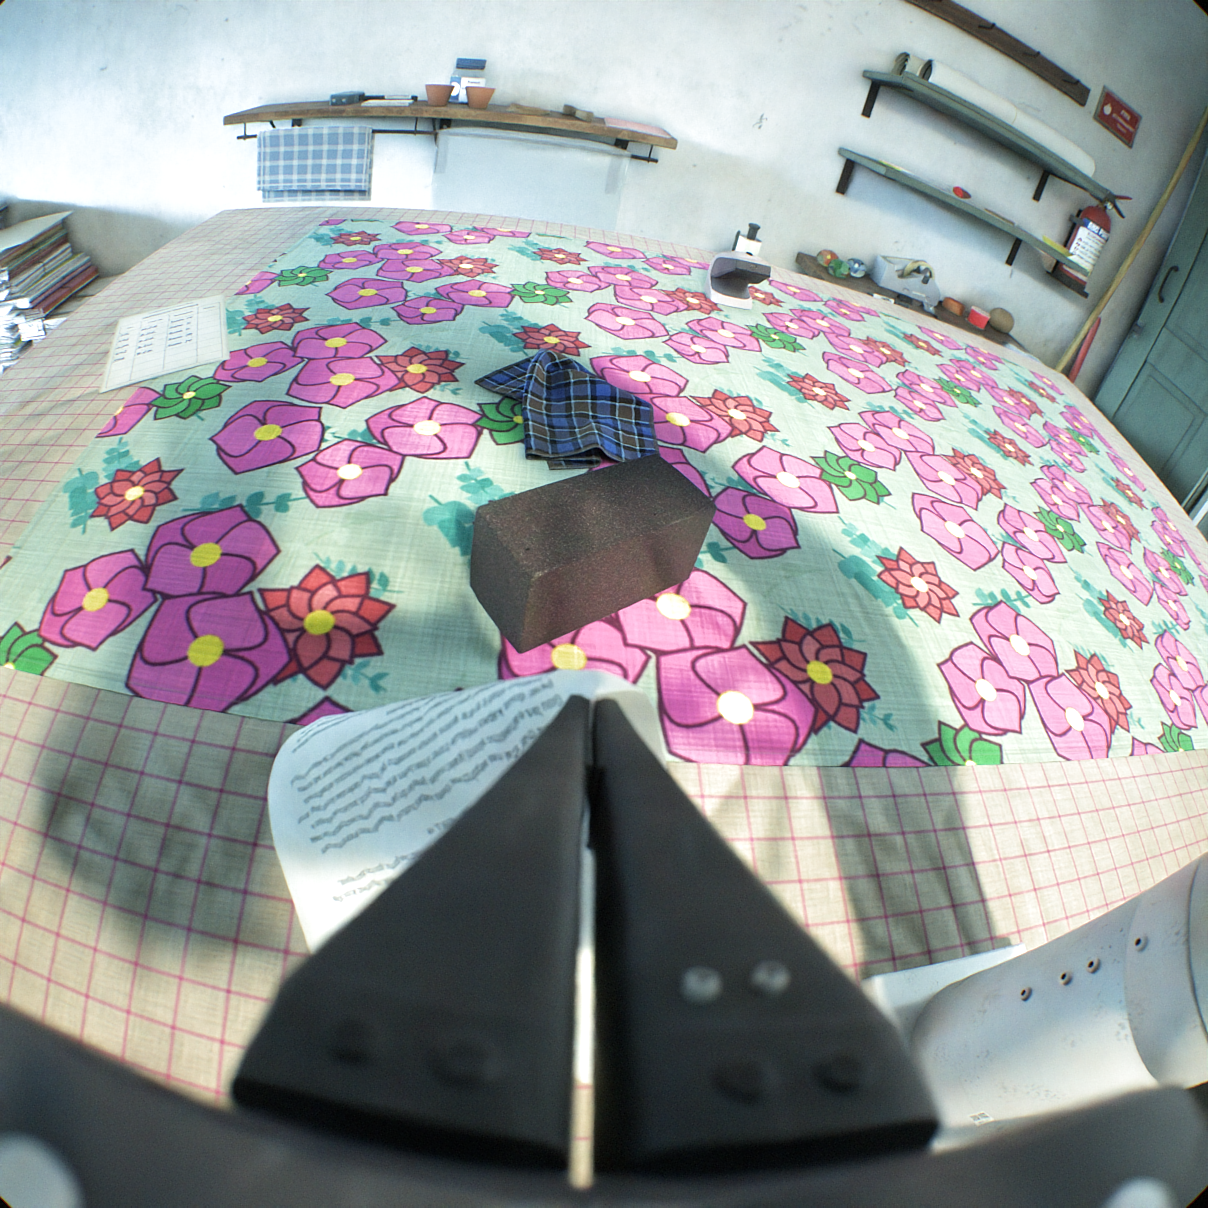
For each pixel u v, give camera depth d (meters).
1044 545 0.608
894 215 1.427
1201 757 0.433
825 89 1.176
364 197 1.211
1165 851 0.352
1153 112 0.970
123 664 0.314
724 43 1.104
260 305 0.644
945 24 0.973
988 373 0.991
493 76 1.163
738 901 0.064
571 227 1.026
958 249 1.480
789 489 0.557
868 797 0.356
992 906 0.313
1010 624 0.496
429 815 0.195
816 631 0.441
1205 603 0.648
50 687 0.289
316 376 0.550
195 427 0.471
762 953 0.055
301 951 0.242
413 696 0.347
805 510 0.540
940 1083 0.206
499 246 0.883
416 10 1.003
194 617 0.348
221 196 1.290
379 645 0.365
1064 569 0.585
